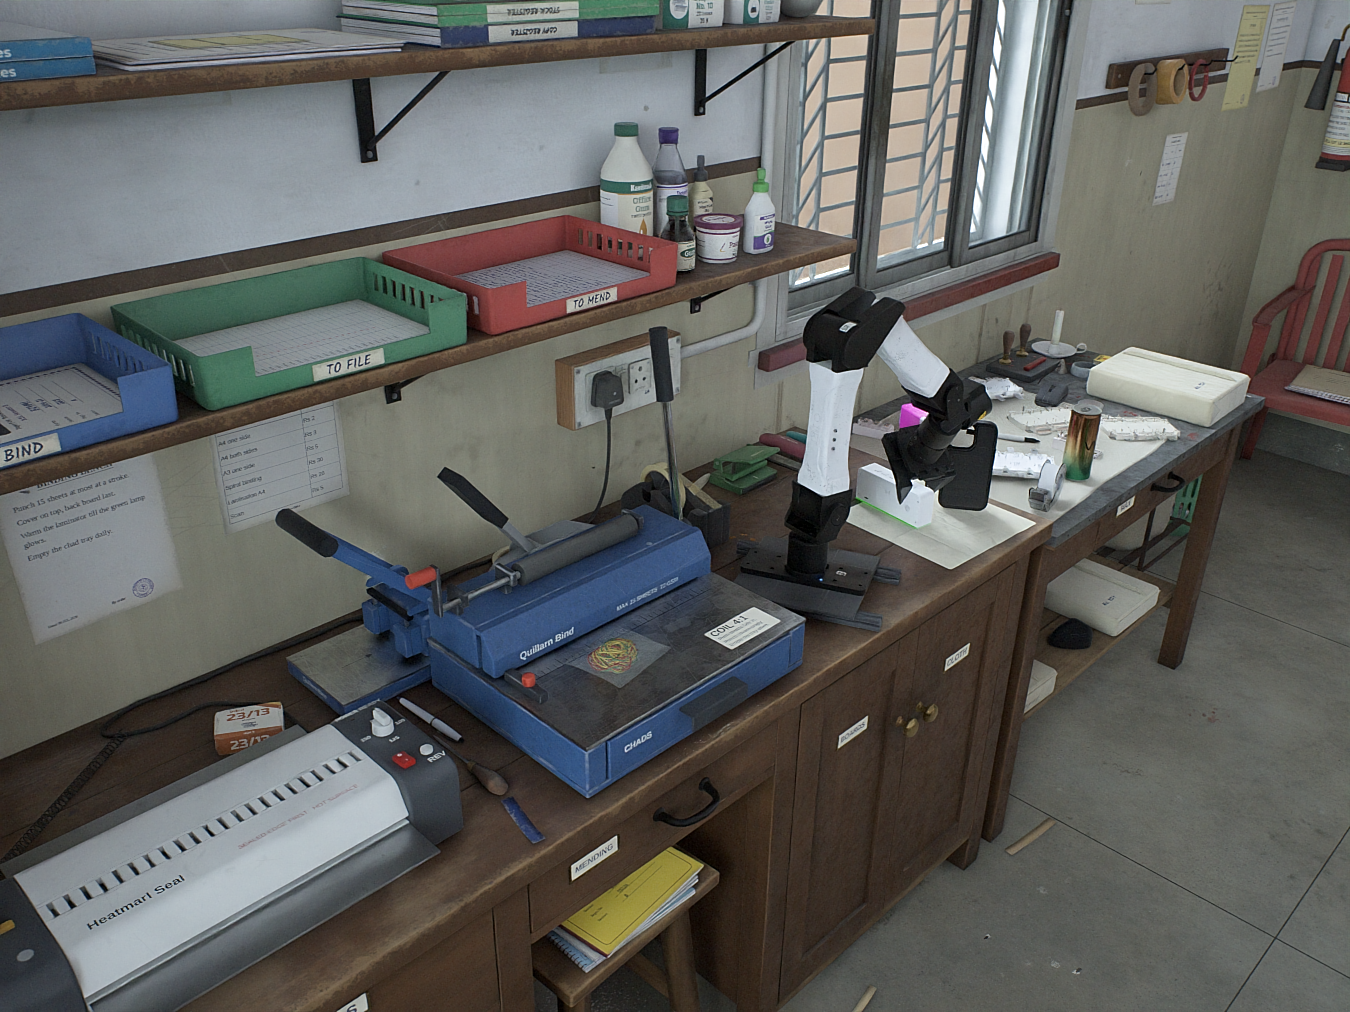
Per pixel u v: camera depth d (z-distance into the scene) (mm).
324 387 1294
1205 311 3933
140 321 1368
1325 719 2852
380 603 1618
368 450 1677
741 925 1859
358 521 1706
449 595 1459
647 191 1756
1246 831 2494
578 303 1531
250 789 1228
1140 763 2693
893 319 1645
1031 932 2236
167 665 1559
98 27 1244
